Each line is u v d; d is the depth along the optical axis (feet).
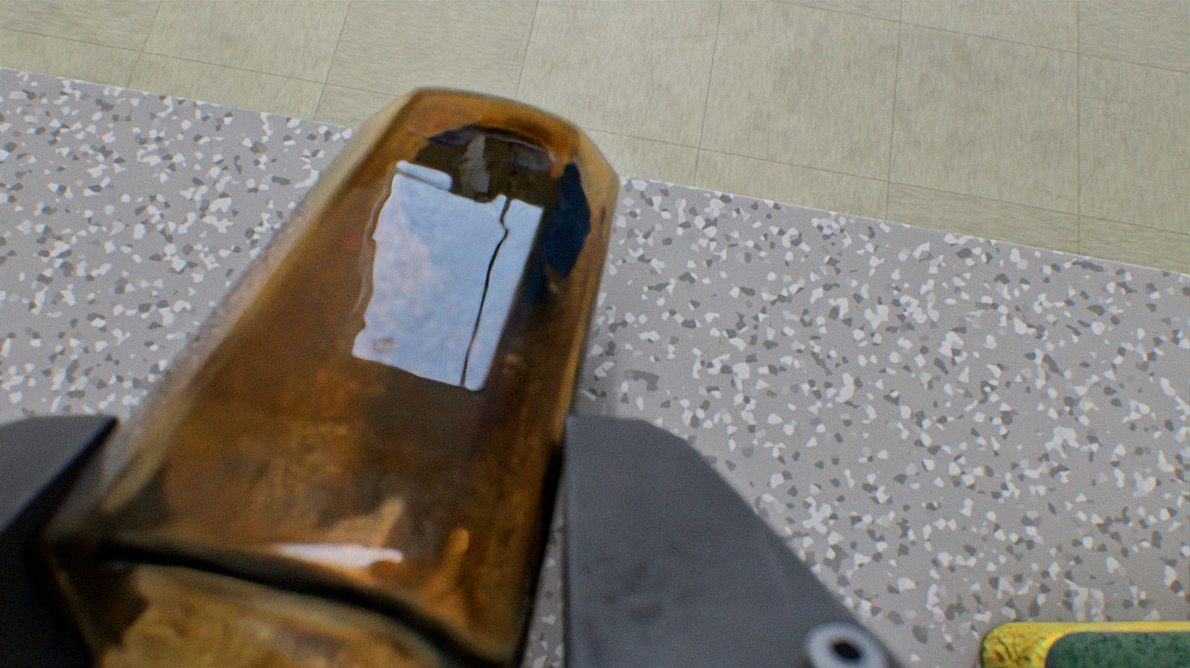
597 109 4.086
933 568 0.583
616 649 0.211
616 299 0.633
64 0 4.165
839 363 0.625
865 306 0.639
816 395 0.617
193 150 0.658
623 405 0.609
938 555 0.585
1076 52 4.285
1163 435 0.617
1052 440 0.613
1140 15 4.369
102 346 0.609
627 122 4.071
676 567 0.242
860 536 0.587
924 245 0.656
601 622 0.220
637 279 0.639
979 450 0.609
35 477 0.274
